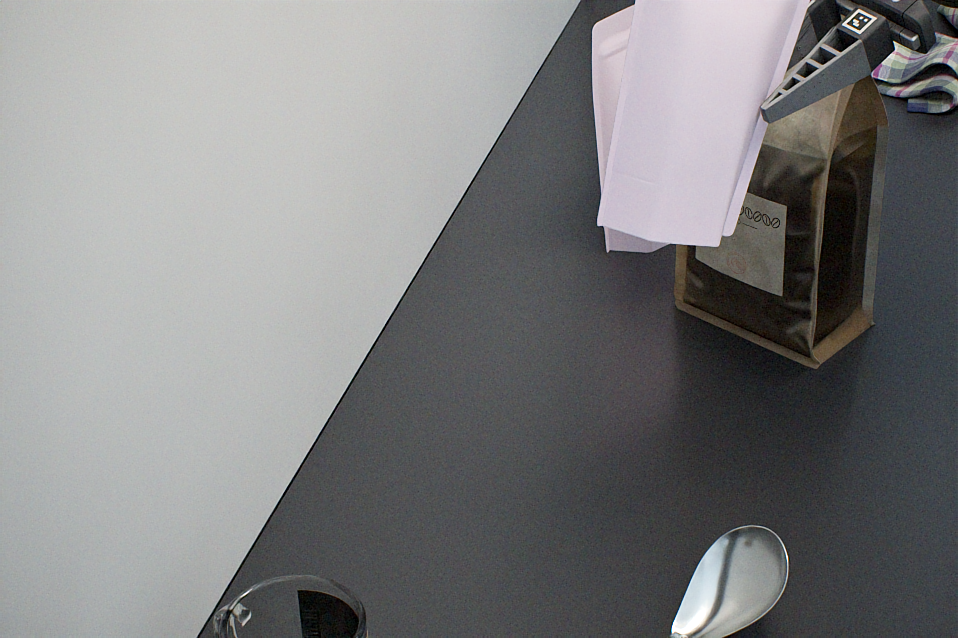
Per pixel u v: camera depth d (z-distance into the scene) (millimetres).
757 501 1415
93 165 1097
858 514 1398
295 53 1359
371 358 1579
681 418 1498
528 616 1326
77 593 1144
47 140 1044
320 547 1393
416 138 1633
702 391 1525
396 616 1331
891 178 1775
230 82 1261
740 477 1438
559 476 1447
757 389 1524
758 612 1290
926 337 1572
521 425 1499
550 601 1338
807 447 1463
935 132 1841
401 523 1411
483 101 1804
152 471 1222
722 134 1231
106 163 1112
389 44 1540
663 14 1197
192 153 1219
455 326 1611
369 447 1484
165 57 1166
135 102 1136
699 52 1206
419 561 1376
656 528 1395
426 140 1659
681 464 1453
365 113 1508
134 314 1170
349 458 1474
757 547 1312
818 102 1453
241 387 1342
